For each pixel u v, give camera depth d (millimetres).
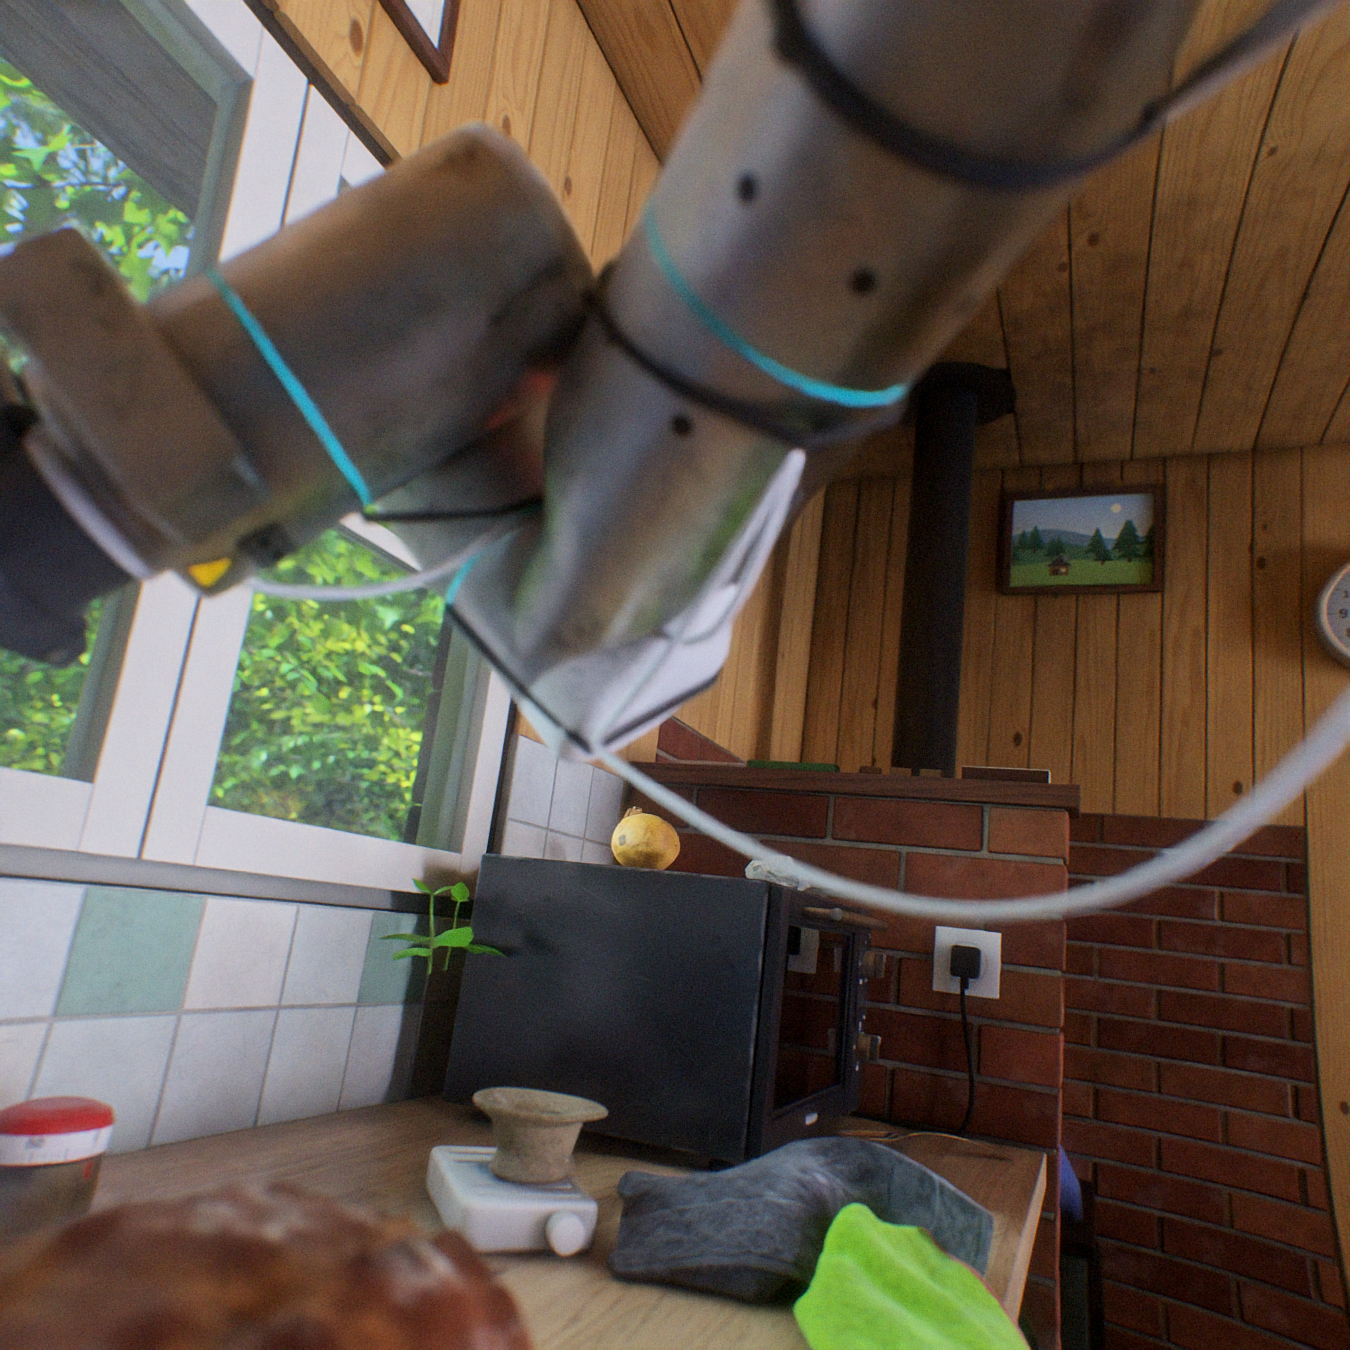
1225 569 2231
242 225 865
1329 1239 1904
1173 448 2295
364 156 1003
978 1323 556
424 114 1081
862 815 1415
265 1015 898
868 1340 530
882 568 2529
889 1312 549
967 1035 1278
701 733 1861
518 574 428
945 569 2047
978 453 2416
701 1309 581
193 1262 264
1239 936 2054
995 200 258
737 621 2031
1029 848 1323
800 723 2481
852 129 245
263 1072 898
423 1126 958
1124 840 2174
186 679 821
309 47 931
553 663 426
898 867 1381
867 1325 540
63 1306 252
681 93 1488
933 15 228
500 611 434
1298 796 2075
